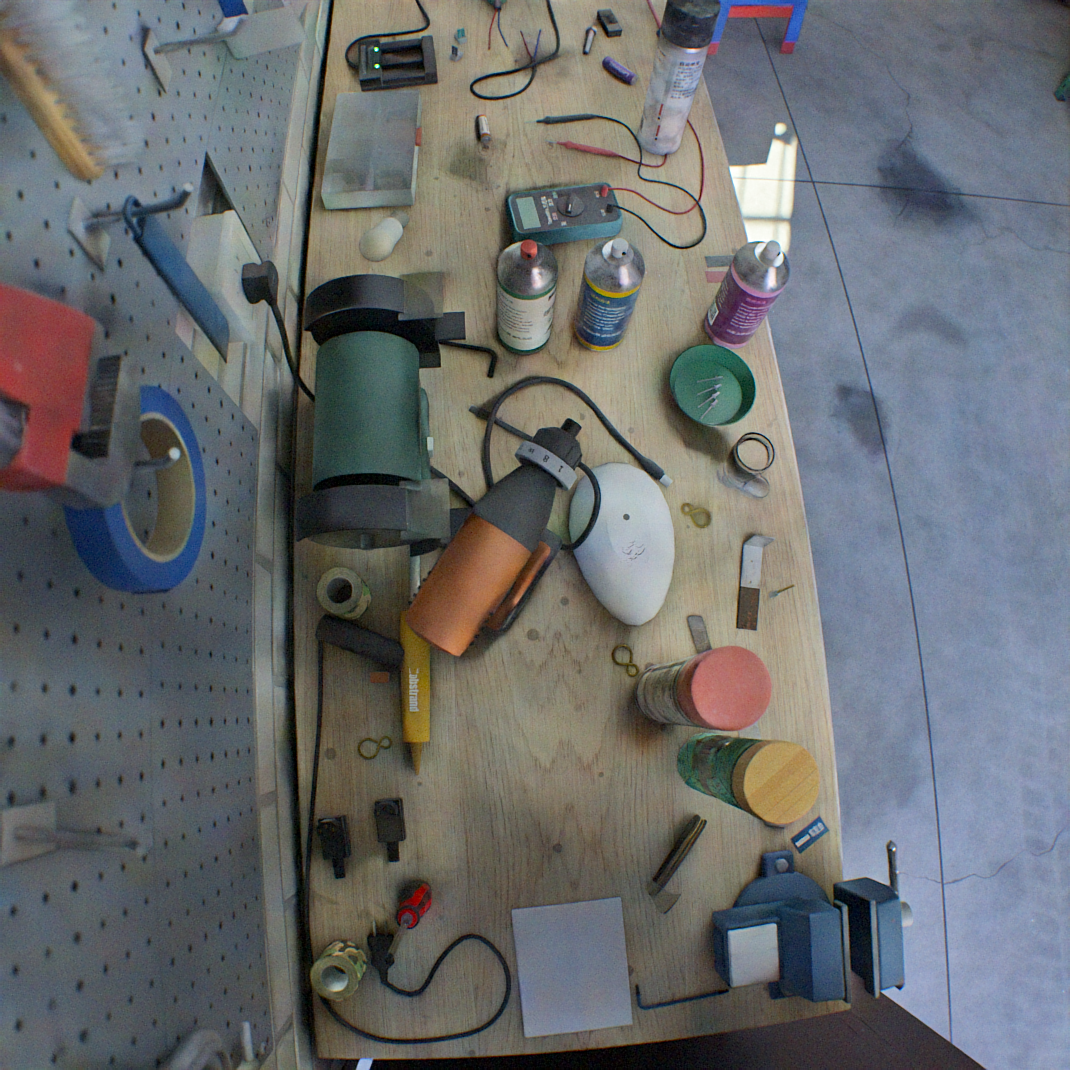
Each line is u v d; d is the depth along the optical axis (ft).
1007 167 6.731
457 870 2.364
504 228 3.030
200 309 1.423
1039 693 5.248
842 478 5.718
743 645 2.578
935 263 6.326
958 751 5.132
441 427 2.783
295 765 2.596
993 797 5.029
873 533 5.598
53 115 0.833
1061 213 6.591
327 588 2.459
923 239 6.400
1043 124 6.959
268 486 2.543
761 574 2.648
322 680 2.519
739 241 3.036
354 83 3.276
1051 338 6.148
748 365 2.872
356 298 2.242
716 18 2.405
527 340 2.734
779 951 2.060
